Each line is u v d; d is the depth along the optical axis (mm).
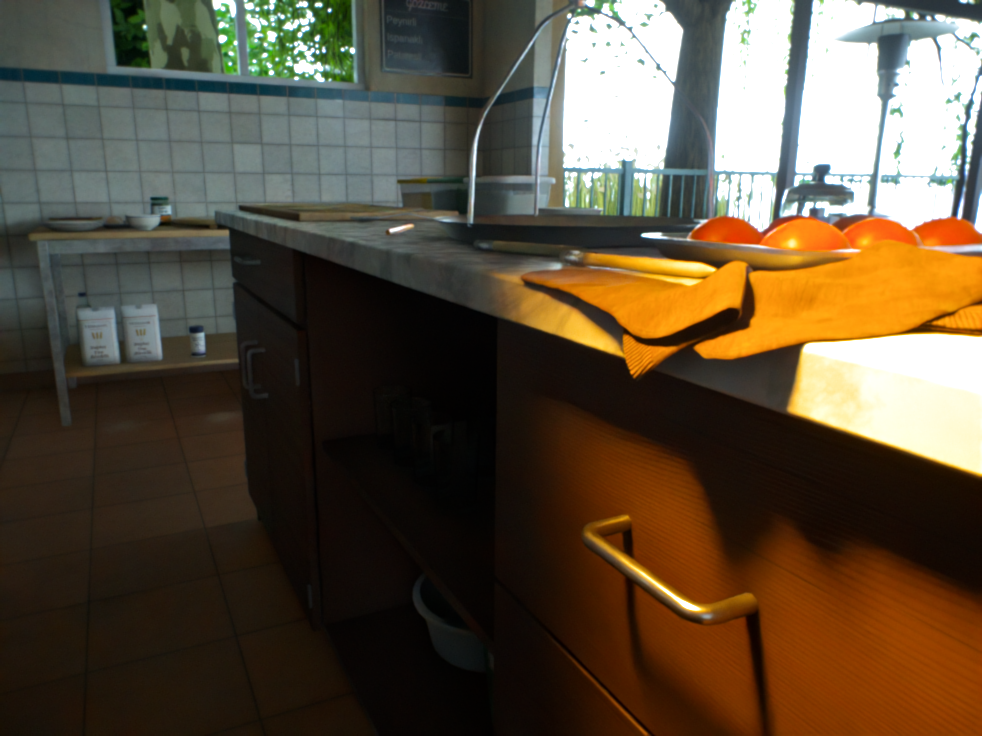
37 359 3652
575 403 539
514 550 653
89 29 3451
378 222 1366
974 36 8367
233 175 3866
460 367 1532
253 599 1812
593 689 557
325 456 1442
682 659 459
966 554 293
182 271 3858
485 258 685
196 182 3795
